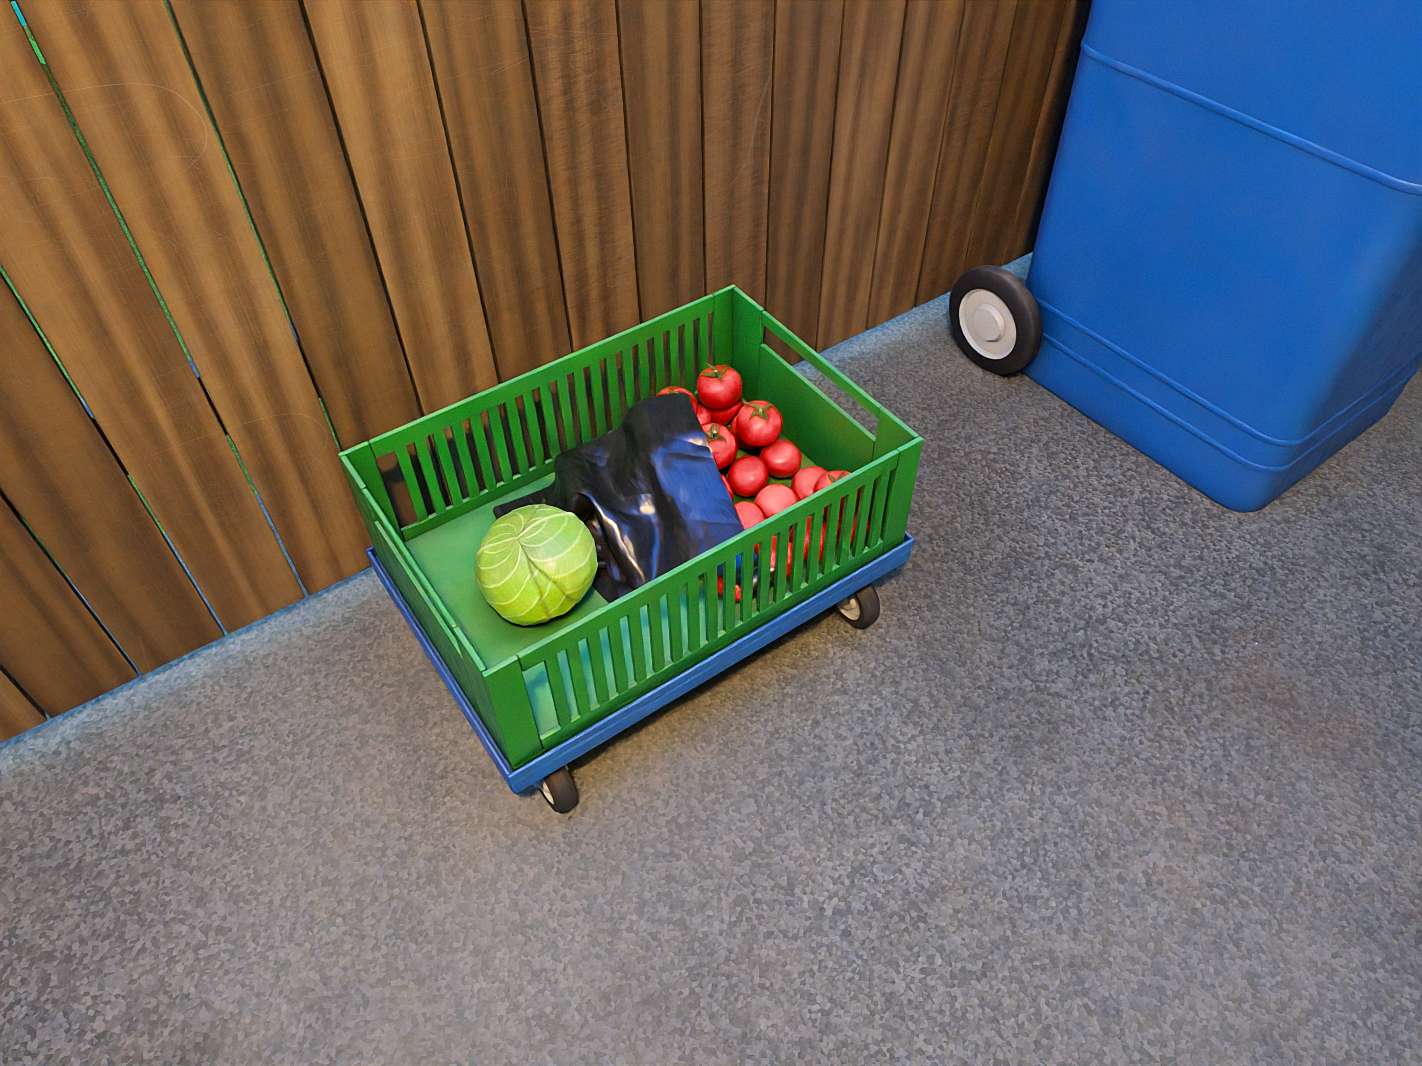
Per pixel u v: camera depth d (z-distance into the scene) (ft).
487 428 4.979
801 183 5.190
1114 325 5.461
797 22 4.558
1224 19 4.256
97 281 3.522
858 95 5.044
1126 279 5.261
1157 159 4.803
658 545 4.460
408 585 4.078
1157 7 4.462
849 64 4.886
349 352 4.268
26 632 4.202
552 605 4.089
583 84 4.132
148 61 3.206
